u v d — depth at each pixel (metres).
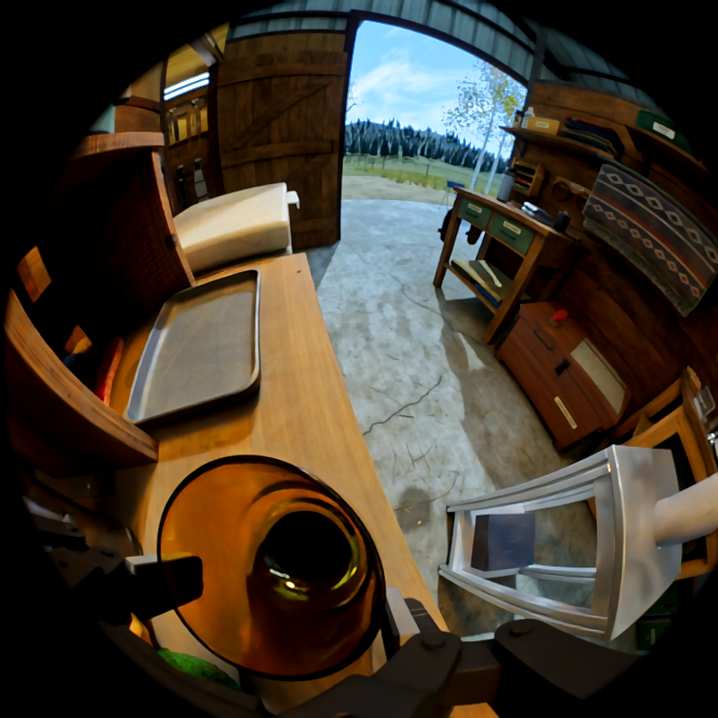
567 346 0.878
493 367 1.307
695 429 0.232
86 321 0.123
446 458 0.939
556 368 0.908
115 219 0.082
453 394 1.152
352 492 0.129
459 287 1.852
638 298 0.658
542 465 0.938
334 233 2.036
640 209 0.321
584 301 1.029
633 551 0.103
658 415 0.626
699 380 0.337
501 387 1.219
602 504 0.186
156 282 0.180
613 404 0.679
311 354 0.191
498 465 0.932
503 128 0.761
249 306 0.218
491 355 1.370
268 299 0.234
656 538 0.097
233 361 0.172
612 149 0.302
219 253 0.278
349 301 1.528
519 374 1.178
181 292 0.204
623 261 0.576
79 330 0.163
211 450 0.127
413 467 0.902
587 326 1.058
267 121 0.832
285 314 0.220
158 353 0.163
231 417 0.146
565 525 0.730
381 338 1.336
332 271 1.773
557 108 0.420
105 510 0.062
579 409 0.820
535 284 1.366
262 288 0.247
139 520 0.076
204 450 0.126
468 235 1.533
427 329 1.437
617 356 0.885
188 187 1.025
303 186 1.495
